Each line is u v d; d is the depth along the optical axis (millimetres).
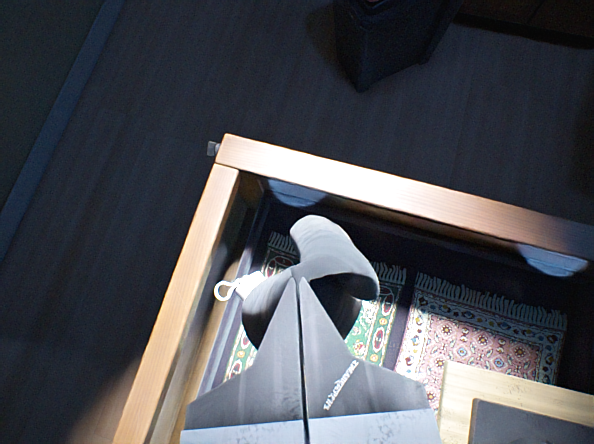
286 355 139
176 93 1649
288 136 1568
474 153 1502
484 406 451
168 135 1602
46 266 1492
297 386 129
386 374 129
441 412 466
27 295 1468
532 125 1516
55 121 1579
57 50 1514
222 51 1688
